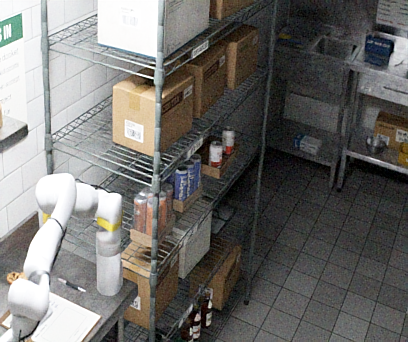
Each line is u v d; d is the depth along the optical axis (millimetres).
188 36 2185
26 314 1436
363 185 4851
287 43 4668
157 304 2571
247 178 4876
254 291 3731
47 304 1446
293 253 4067
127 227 3200
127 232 3212
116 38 2097
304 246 4136
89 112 2588
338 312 3583
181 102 2331
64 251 2384
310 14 4956
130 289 2214
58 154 2502
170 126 2292
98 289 2193
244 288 3523
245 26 2957
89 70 2580
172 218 2508
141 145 2270
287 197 4659
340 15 4822
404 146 4548
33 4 2163
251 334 3417
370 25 4714
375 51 4566
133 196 3190
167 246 2424
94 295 2178
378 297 3702
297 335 3416
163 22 1924
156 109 2032
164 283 2596
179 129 2366
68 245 2713
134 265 2530
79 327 2030
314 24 4950
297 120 5324
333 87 4479
